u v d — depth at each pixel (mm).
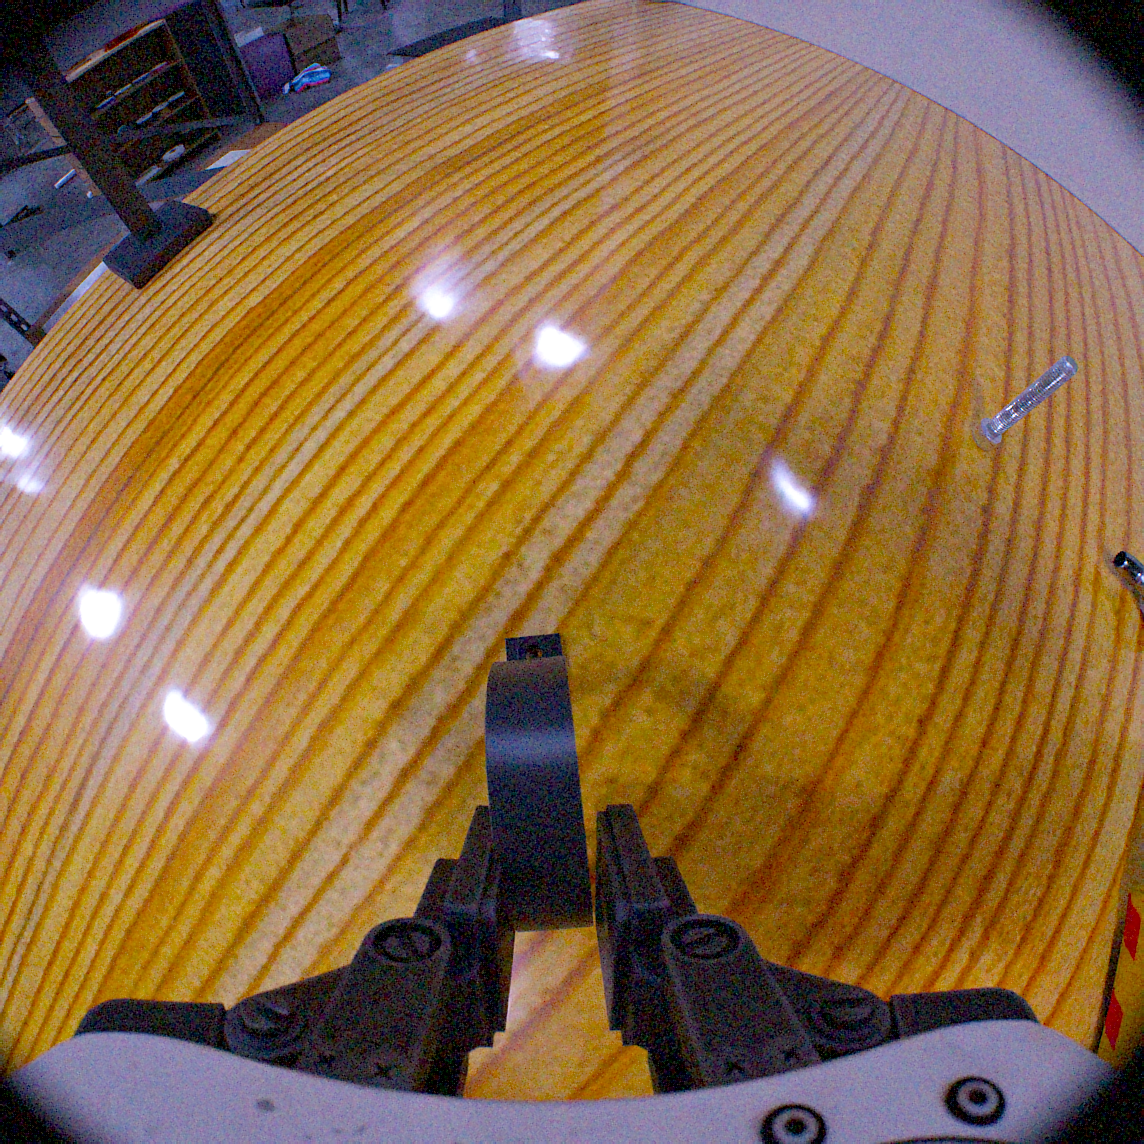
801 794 130
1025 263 208
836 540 152
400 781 133
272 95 1730
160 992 107
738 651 142
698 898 123
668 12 324
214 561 151
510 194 202
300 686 140
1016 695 135
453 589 148
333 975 51
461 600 147
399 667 142
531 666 102
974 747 131
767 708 138
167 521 156
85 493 161
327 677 141
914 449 162
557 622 145
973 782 128
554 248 189
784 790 131
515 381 168
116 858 120
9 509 160
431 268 186
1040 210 237
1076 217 244
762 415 165
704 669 141
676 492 156
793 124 237
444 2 2204
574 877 77
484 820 91
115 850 121
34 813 122
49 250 1461
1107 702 132
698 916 61
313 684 140
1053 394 175
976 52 219
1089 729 129
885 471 159
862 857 124
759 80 262
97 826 123
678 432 162
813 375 170
